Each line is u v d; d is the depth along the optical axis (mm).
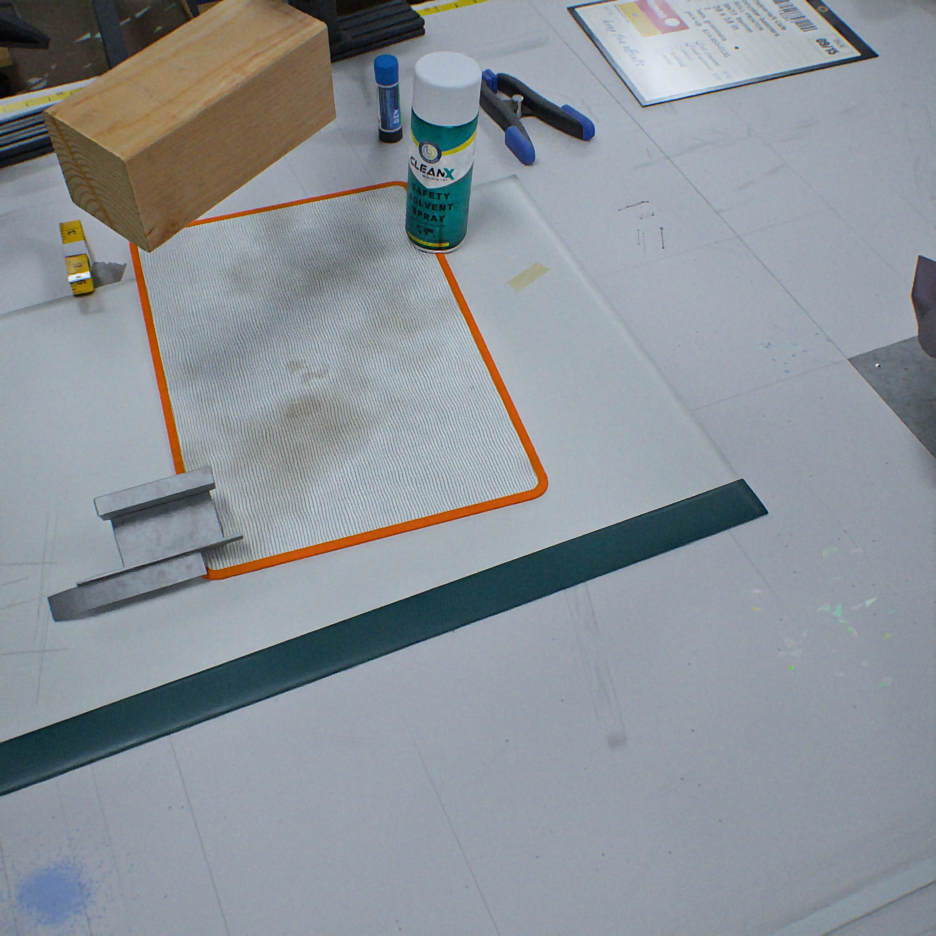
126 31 3072
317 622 906
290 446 1017
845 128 1309
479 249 1184
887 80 1369
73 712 860
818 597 916
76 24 3097
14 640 899
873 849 788
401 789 819
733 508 967
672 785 819
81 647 895
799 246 1183
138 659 887
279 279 1155
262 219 1214
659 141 1298
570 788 818
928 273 943
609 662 882
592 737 843
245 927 760
